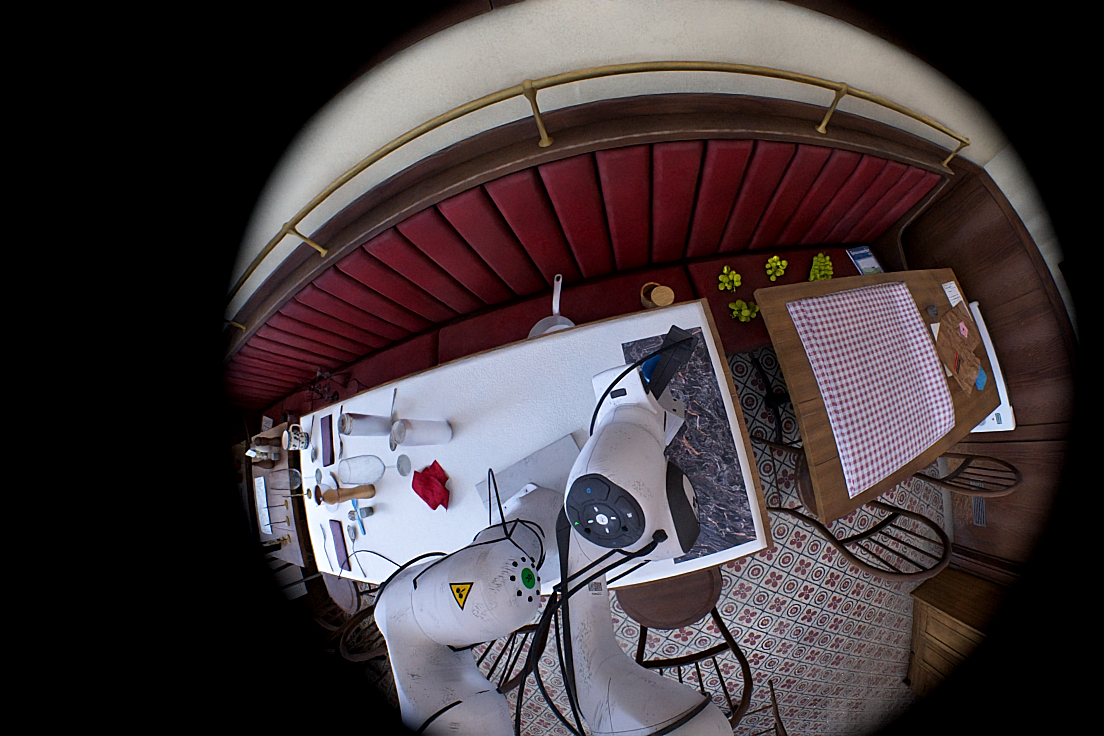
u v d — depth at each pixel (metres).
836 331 0.630
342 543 0.467
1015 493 0.668
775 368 1.382
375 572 0.463
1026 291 0.540
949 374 0.605
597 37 0.282
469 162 0.448
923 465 0.545
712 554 0.515
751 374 1.374
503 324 0.947
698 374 0.607
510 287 0.903
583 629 0.175
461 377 0.605
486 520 0.526
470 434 0.572
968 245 0.791
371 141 0.292
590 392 0.598
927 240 1.039
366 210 0.425
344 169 0.304
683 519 0.222
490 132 0.410
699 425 0.581
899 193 0.687
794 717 0.827
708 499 0.543
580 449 0.569
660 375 0.335
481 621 0.151
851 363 0.610
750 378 1.369
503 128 0.413
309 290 0.448
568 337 0.628
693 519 0.228
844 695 0.842
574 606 0.193
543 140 0.438
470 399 0.592
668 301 0.885
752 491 0.547
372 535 0.492
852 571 1.103
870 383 0.598
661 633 1.054
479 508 0.532
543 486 0.535
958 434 0.562
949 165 0.585
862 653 0.936
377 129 0.277
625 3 0.221
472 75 0.280
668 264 1.117
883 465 0.547
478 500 0.536
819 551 1.147
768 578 1.123
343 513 0.499
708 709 0.108
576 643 0.163
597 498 0.173
